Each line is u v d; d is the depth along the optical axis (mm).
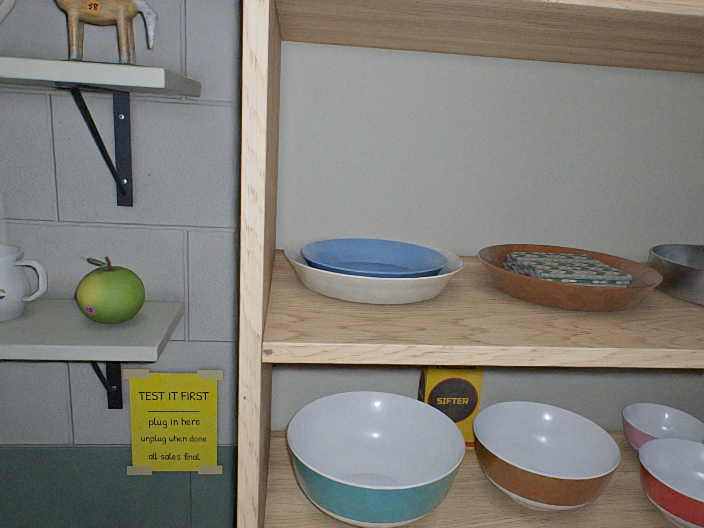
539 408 982
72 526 1053
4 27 838
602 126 955
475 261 948
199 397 1009
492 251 867
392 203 950
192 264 954
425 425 915
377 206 949
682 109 962
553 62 920
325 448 912
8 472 1014
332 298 703
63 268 934
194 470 1043
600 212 993
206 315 979
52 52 853
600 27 604
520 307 714
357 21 659
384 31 719
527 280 707
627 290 682
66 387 985
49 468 1020
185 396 1005
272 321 611
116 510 1055
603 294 684
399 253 848
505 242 988
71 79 624
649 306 754
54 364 973
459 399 981
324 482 727
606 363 599
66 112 875
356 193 940
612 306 704
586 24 592
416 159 936
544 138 950
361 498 713
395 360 573
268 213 607
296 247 806
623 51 760
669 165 984
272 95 608
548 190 973
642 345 609
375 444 941
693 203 1006
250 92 495
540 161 959
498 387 1058
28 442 1003
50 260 929
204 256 953
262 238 528
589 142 959
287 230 944
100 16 721
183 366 998
